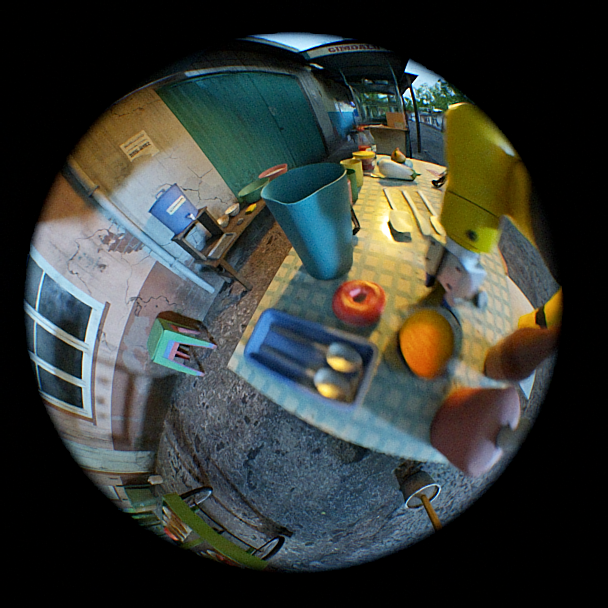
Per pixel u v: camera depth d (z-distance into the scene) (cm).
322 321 27.5
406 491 23.5
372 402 18.7
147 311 94.3
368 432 16.6
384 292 25.3
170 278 107.7
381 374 20.1
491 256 15.8
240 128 96.3
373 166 44.5
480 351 12.8
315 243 19.8
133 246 70.8
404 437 13.8
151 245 80.0
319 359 24.5
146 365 96.6
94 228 35.0
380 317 23.9
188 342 101.5
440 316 11.8
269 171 139.0
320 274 28.6
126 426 62.2
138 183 52.0
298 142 174.0
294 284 33.2
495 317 12.5
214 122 70.3
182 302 123.7
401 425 15.0
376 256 28.9
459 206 7.5
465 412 7.2
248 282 133.0
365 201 37.6
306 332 27.3
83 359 37.5
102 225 40.7
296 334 27.0
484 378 10.4
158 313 104.1
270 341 29.1
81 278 34.7
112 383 60.8
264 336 29.9
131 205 56.2
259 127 112.0
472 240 7.4
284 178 20.8
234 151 109.9
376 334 23.0
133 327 83.8
